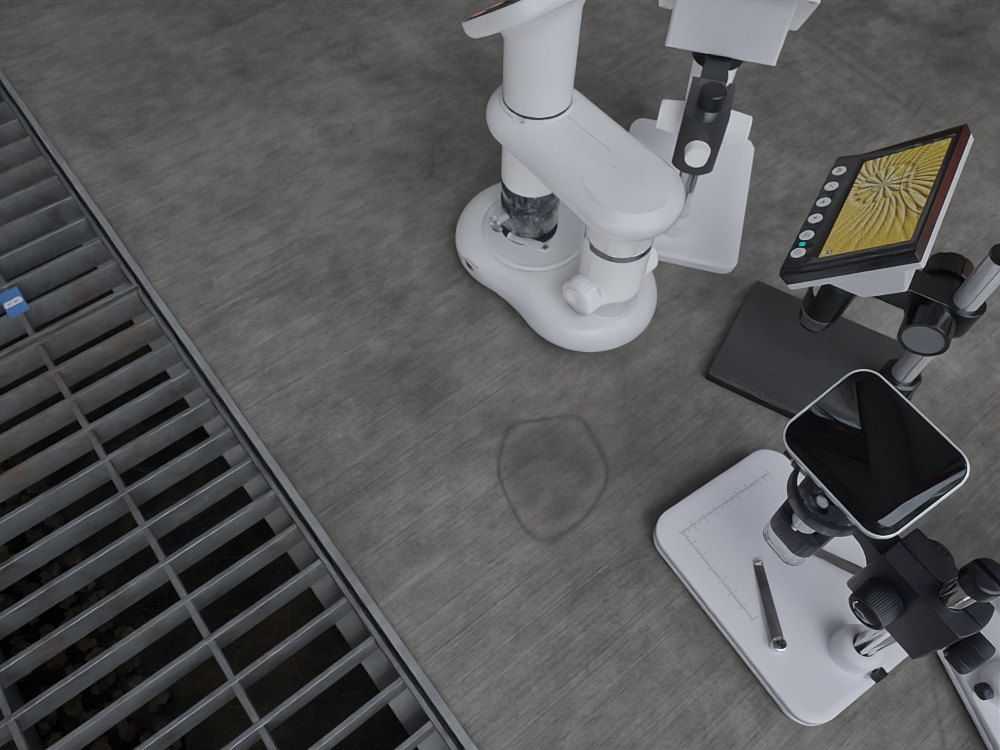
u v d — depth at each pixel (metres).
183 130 0.753
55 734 0.722
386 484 0.563
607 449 0.580
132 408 0.596
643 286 0.617
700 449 0.581
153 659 0.768
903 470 0.374
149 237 0.682
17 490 0.578
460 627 0.511
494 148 0.745
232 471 0.565
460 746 0.495
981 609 0.378
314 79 0.794
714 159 0.597
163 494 0.859
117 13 0.848
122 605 0.531
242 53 0.815
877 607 0.392
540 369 0.616
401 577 0.528
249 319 0.638
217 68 0.802
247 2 0.860
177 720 0.478
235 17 0.846
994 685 0.465
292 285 0.656
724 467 0.573
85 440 0.587
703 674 0.497
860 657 0.467
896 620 0.408
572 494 0.561
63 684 0.488
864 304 0.653
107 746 0.721
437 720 0.480
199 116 0.764
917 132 0.763
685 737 0.478
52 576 0.809
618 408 0.598
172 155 0.735
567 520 0.550
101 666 0.502
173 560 0.532
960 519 0.554
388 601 0.519
